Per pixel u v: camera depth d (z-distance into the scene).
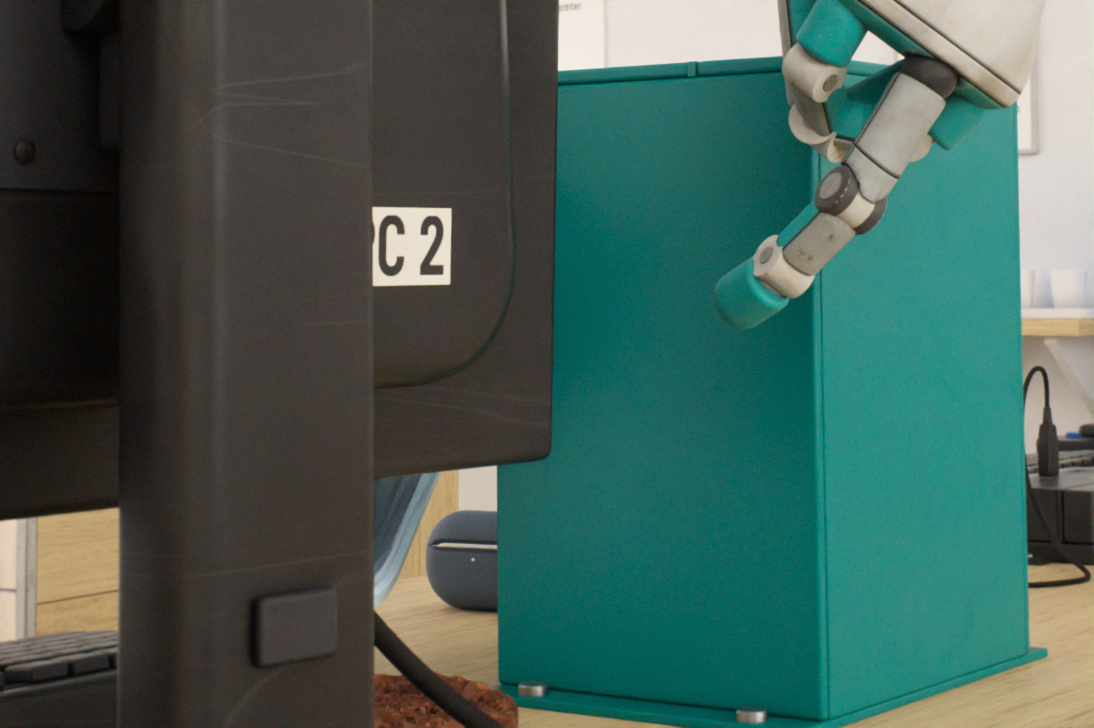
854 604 0.909
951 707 0.937
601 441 0.945
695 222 0.923
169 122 0.612
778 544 0.898
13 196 0.632
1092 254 4.842
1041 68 4.918
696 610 0.917
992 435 1.017
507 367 0.838
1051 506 1.382
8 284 0.631
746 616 0.905
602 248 0.948
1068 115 4.881
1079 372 4.707
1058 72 4.896
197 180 0.611
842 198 0.796
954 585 0.981
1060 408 4.871
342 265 0.647
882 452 0.933
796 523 0.894
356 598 0.646
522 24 0.844
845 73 0.823
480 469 5.170
